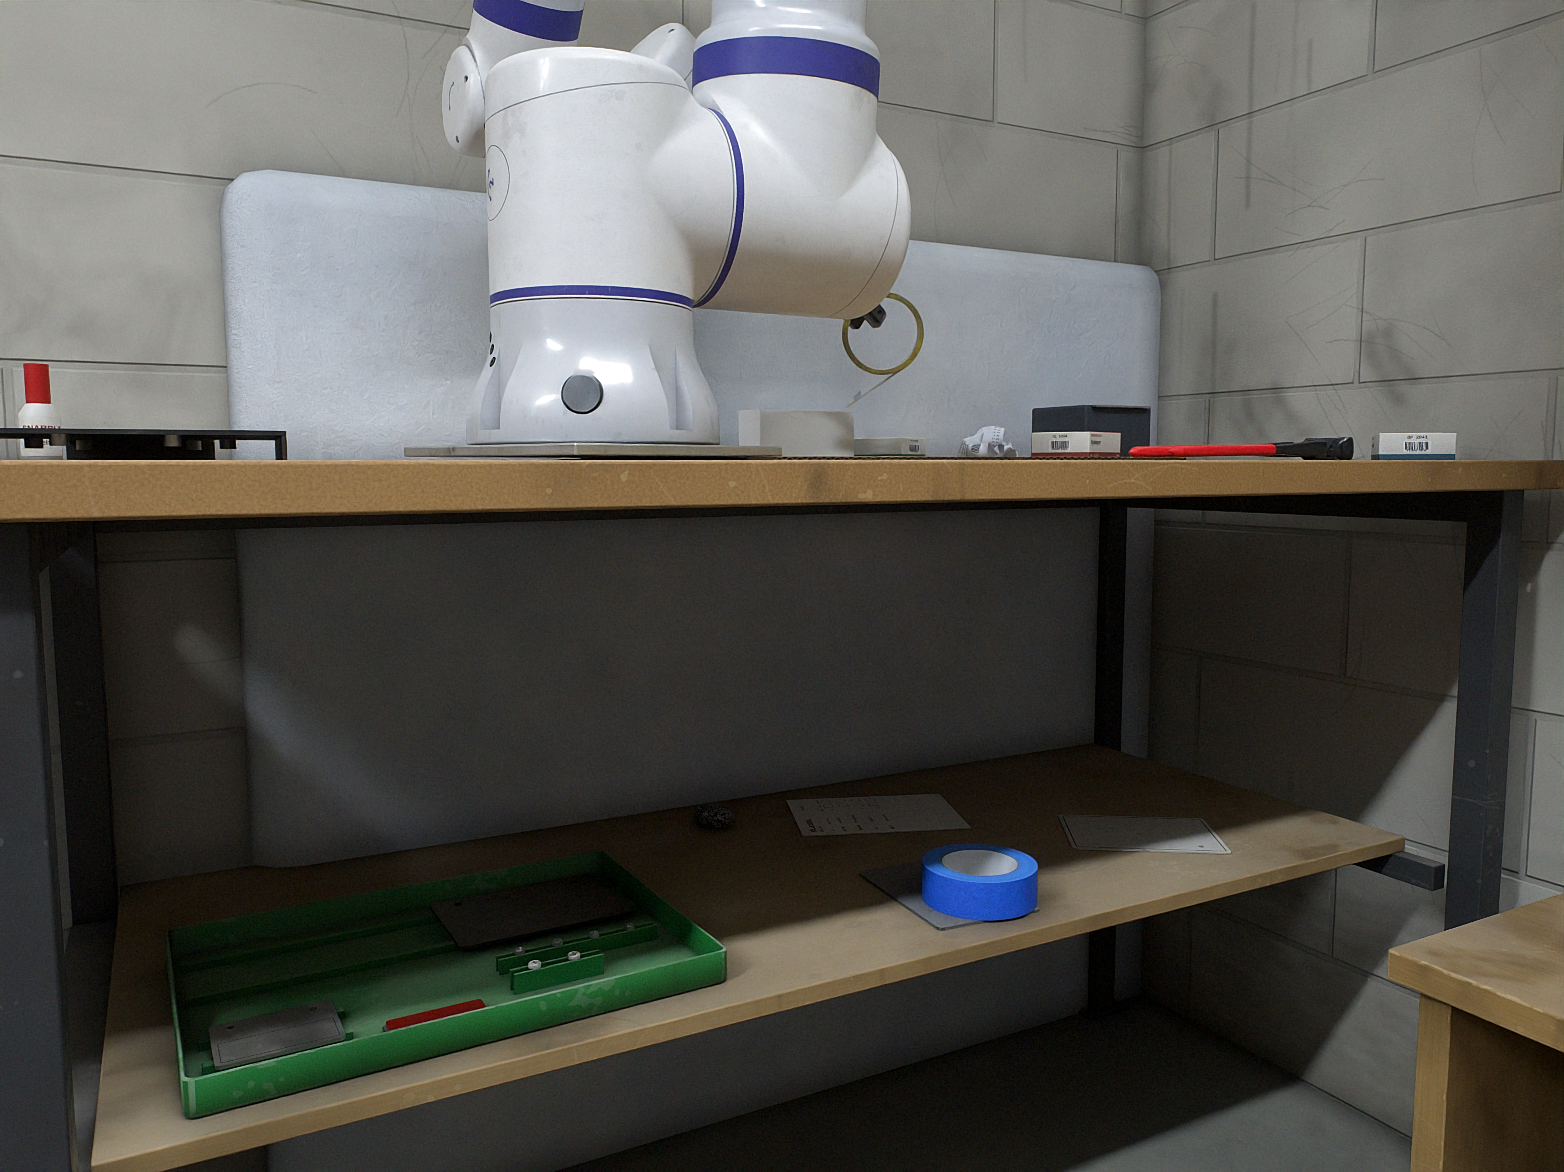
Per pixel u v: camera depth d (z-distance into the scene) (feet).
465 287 4.308
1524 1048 3.587
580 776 4.692
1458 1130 3.449
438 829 4.434
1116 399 5.907
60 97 3.792
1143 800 5.002
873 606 5.303
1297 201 5.252
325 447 4.123
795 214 2.973
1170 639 6.050
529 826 4.607
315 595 4.149
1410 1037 4.963
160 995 3.180
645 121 2.731
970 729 5.637
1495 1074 3.520
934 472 2.808
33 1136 2.098
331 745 4.220
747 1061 5.189
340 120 4.201
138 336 3.956
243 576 4.117
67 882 3.995
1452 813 4.350
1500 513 4.139
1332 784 5.239
